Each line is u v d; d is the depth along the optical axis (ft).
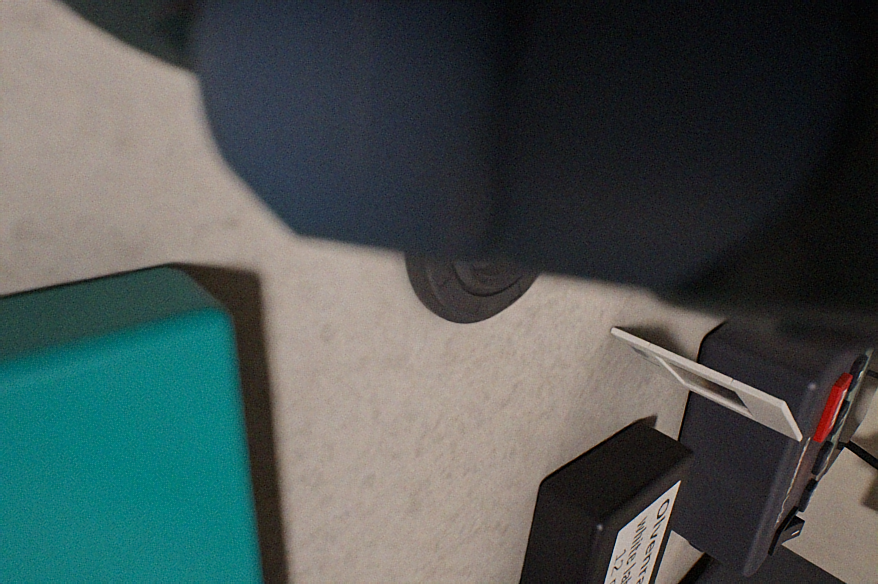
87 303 0.208
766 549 0.812
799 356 0.708
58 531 0.194
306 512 0.366
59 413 0.181
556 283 0.474
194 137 0.243
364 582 0.434
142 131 0.228
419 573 0.483
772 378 0.697
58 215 0.219
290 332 0.310
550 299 0.476
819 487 1.484
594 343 0.557
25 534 0.187
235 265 0.275
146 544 0.219
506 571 0.597
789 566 1.204
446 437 0.442
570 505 0.550
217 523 0.238
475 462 0.483
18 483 0.180
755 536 0.783
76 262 0.228
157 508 0.217
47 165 0.211
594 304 0.530
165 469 0.213
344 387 0.351
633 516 0.570
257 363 0.302
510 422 0.500
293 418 0.332
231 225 0.267
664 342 0.678
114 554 0.211
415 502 0.443
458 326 0.406
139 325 0.196
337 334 0.333
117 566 0.214
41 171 0.211
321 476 0.364
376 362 0.362
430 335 0.389
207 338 0.207
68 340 0.184
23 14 0.192
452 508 0.483
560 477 0.581
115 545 0.210
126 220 0.236
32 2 0.193
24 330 0.187
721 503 0.807
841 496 1.448
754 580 1.167
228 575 0.252
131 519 0.211
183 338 0.202
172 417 0.208
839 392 0.711
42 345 0.180
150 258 0.247
